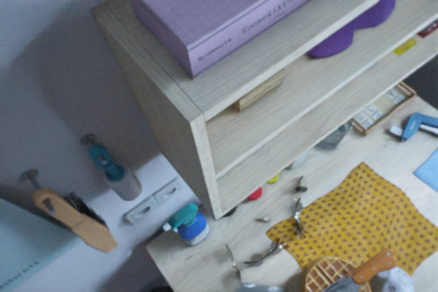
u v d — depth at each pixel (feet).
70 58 1.606
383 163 4.196
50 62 1.562
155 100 1.550
